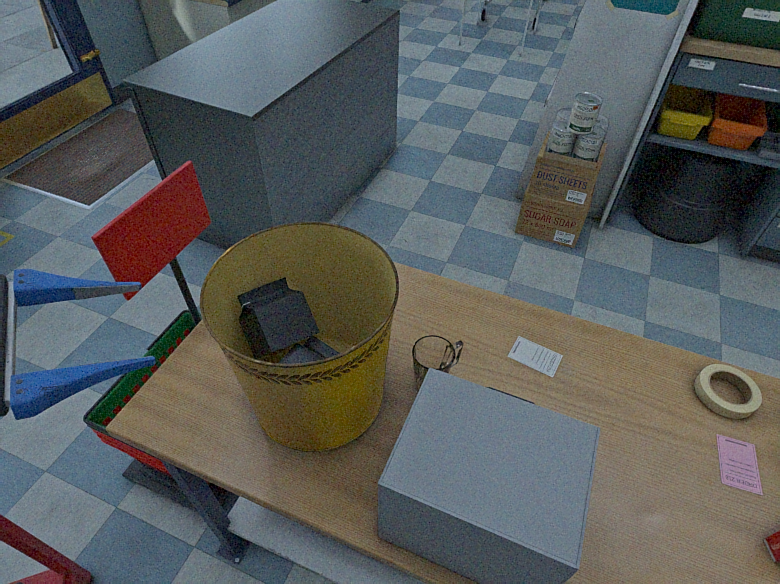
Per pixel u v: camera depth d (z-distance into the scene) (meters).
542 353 1.078
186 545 1.534
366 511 0.850
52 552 1.286
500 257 2.428
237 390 1.004
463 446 0.697
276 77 1.989
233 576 1.479
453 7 4.754
